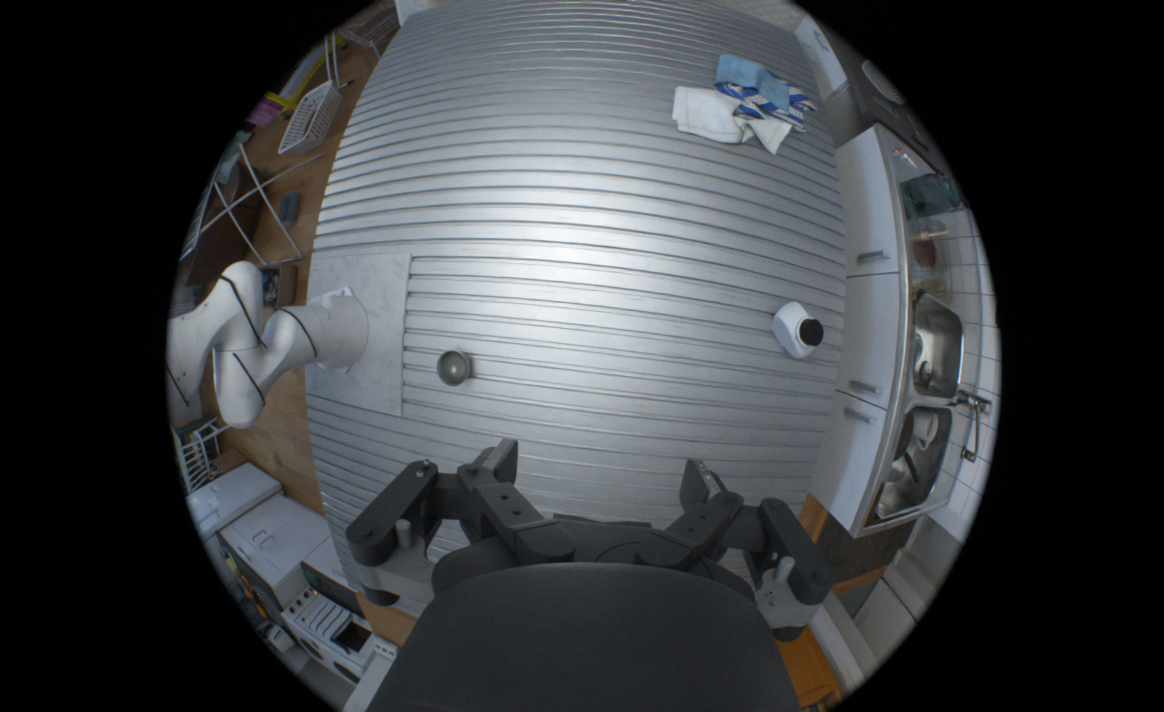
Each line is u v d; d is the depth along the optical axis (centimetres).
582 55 54.3
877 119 39.7
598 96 56.1
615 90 55.7
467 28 52.9
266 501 142.1
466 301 63.6
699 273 60.6
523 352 64.4
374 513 8.3
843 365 74.0
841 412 72.9
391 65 55.5
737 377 62.8
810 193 56.7
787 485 65.3
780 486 65.4
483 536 10.4
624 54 54.4
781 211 57.9
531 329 63.7
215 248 99.8
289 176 136.6
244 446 168.5
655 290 61.5
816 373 61.6
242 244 130.1
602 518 68.2
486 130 59.5
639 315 63.5
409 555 7.9
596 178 59.1
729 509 11.2
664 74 54.1
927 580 94.9
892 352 53.2
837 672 66.0
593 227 61.7
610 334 63.1
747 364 62.3
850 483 63.0
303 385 154.3
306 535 133.6
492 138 58.6
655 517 68.9
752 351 63.1
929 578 95.2
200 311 21.0
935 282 45.4
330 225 62.7
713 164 57.2
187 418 145.2
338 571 119.3
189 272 81.7
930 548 114.5
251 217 126.9
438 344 65.1
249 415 32.6
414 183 60.7
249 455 169.0
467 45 54.9
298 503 166.8
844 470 66.9
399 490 10.0
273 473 167.6
